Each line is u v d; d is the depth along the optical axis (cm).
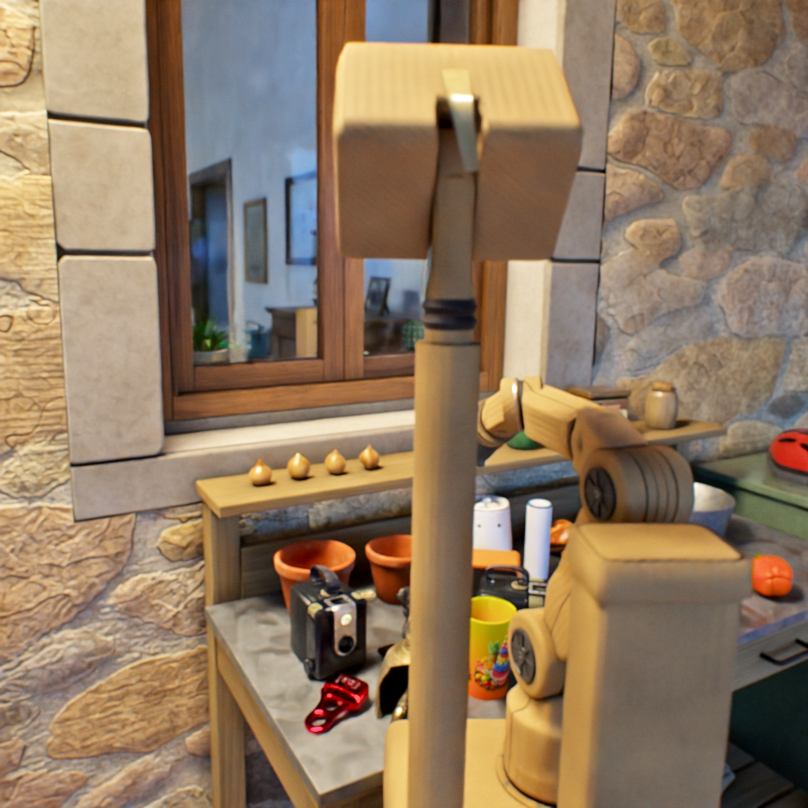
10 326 114.7
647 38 171.2
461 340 54.6
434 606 57.7
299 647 112.0
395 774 78.1
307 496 126.2
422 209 54.3
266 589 135.7
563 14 157.8
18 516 119.8
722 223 194.1
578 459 65.4
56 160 114.1
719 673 48.4
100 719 132.2
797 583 143.2
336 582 110.0
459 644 58.6
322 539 140.0
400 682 105.5
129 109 118.1
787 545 162.7
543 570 141.8
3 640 121.4
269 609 129.6
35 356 117.2
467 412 55.2
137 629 133.5
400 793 75.0
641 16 168.8
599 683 48.4
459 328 54.3
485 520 142.9
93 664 129.9
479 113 52.1
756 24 188.4
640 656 47.9
